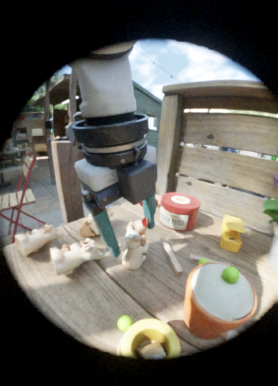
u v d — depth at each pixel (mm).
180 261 248
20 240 184
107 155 112
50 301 154
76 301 163
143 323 122
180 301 179
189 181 576
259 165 409
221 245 290
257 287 200
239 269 236
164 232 324
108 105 95
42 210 1825
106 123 105
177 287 199
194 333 133
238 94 378
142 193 136
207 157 507
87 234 277
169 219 329
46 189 2528
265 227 438
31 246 196
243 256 268
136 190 128
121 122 109
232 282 116
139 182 126
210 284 121
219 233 339
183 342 131
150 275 216
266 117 359
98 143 103
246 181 445
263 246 300
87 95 92
